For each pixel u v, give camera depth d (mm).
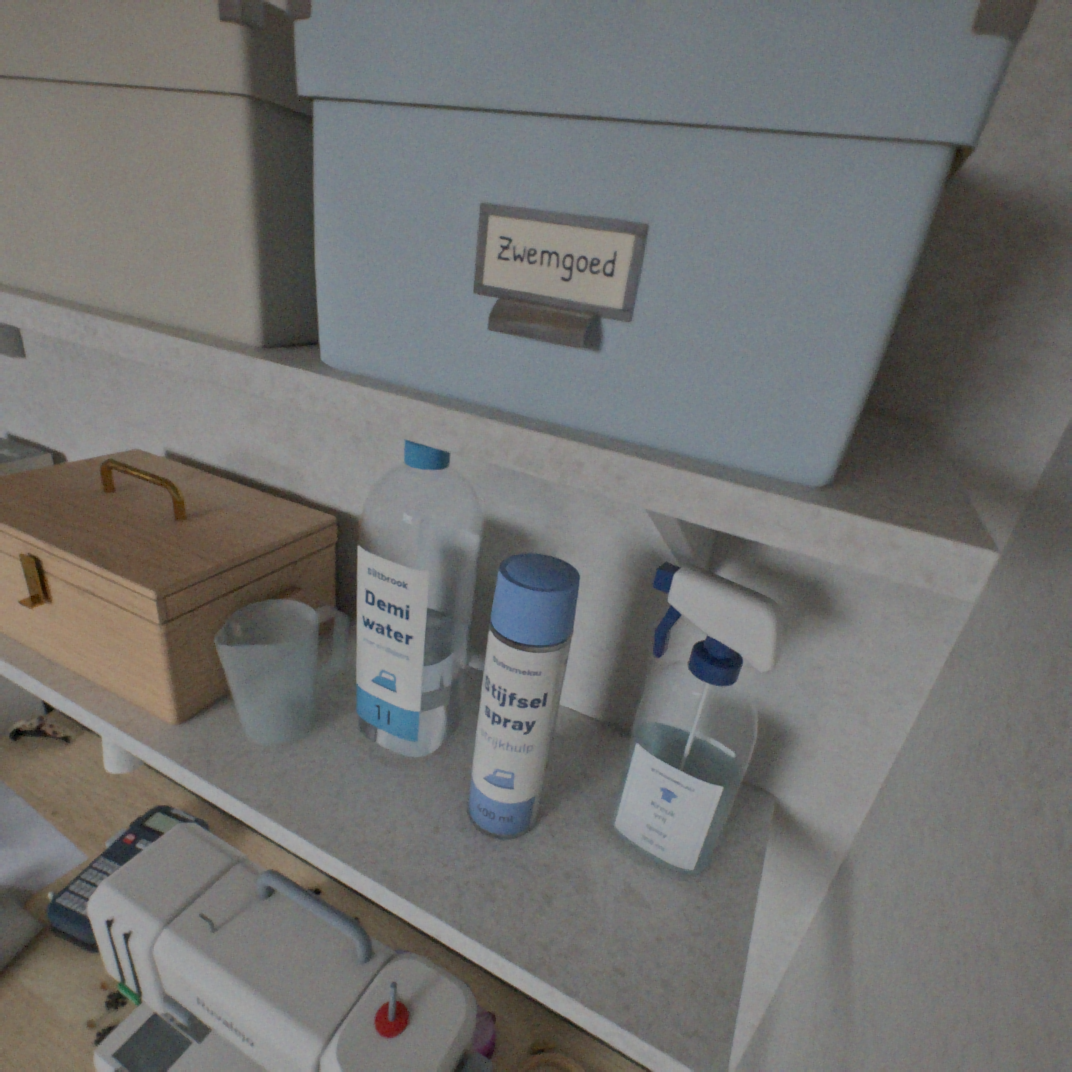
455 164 246
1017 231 358
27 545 522
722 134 206
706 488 233
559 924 419
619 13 203
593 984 387
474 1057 520
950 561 206
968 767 353
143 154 315
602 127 220
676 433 248
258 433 680
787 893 587
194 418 716
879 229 197
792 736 529
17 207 367
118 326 344
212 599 521
